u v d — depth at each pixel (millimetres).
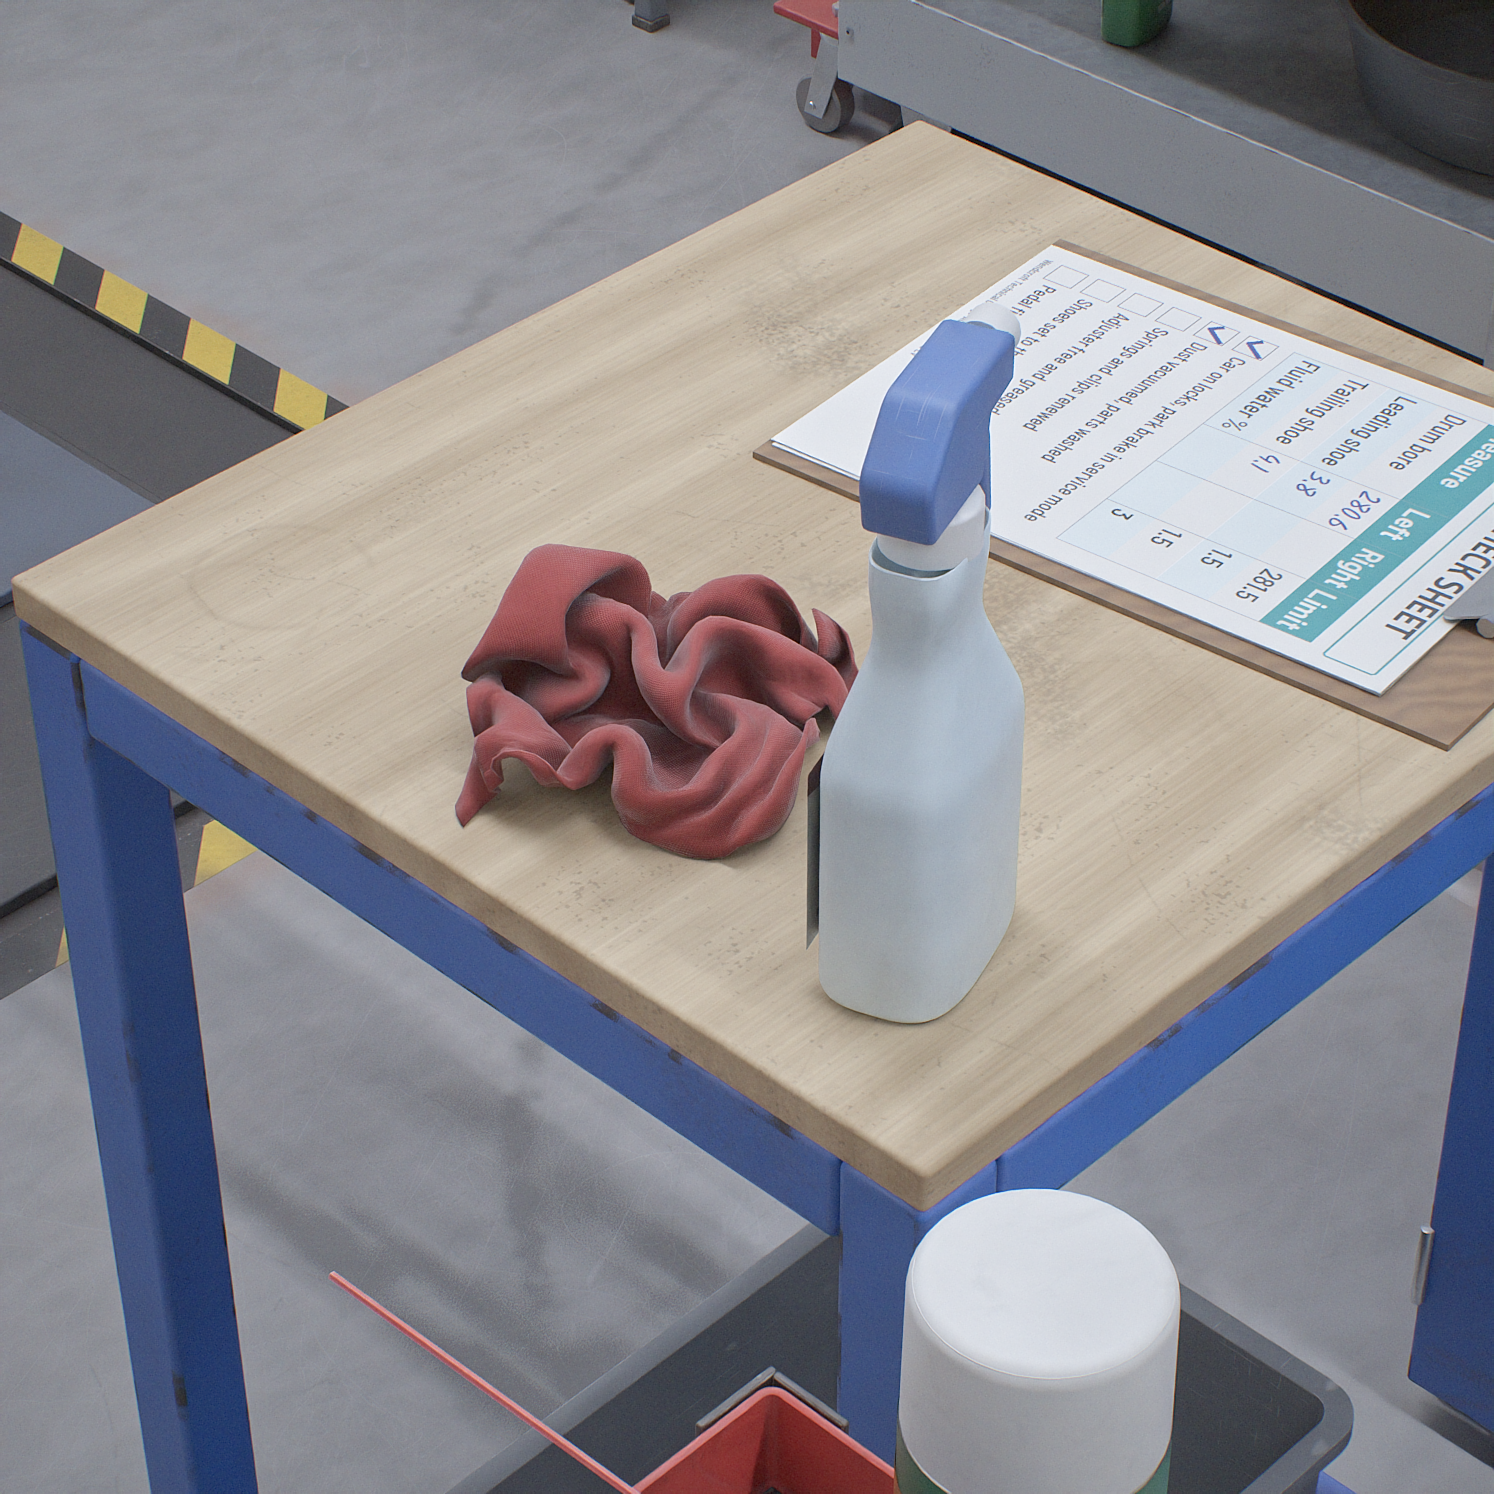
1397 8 3268
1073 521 1514
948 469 1159
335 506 1533
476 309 3327
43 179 3524
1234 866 1342
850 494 1535
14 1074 2515
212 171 3535
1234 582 1478
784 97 3653
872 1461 1051
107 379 3249
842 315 1655
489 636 1386
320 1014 2563
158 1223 1678
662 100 3648
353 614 1471
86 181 3520
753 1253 2376
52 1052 2532
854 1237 1262
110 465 3138
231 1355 1760
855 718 1217
